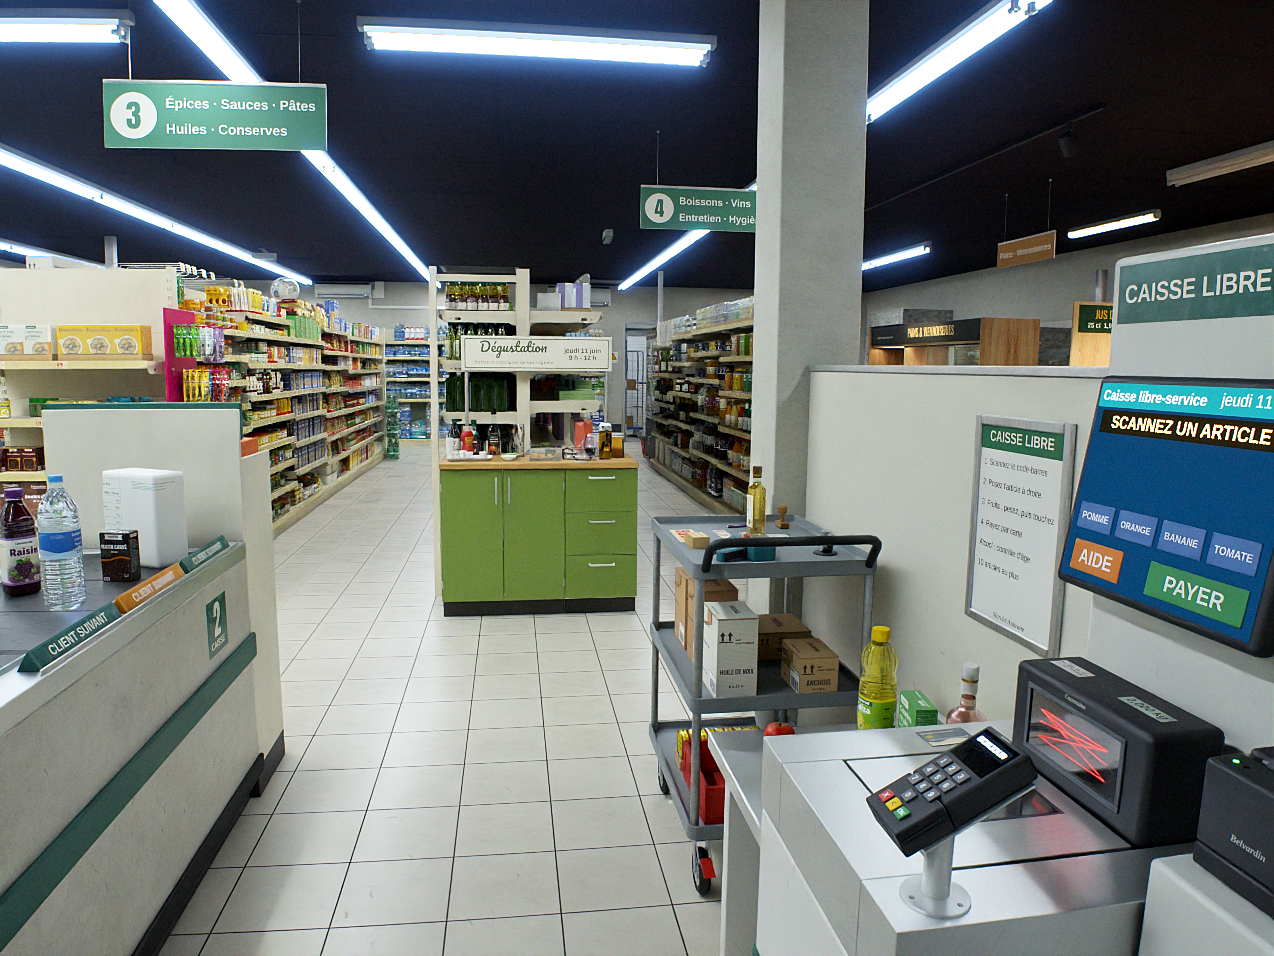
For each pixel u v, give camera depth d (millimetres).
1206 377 1120
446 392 5208
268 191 7210
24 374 4771
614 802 2779
